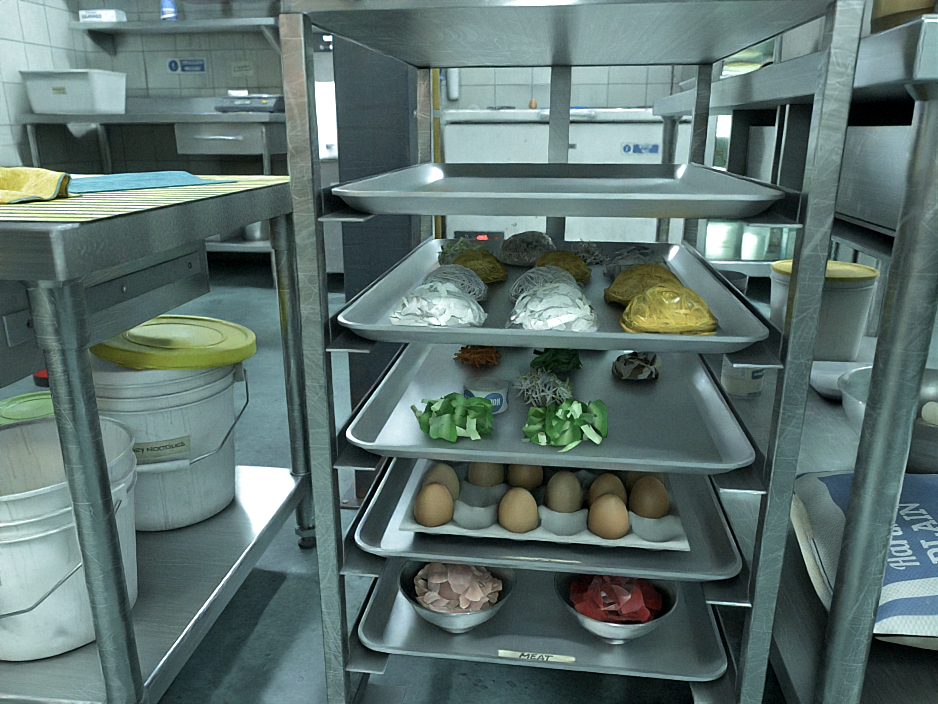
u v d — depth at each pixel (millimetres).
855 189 813
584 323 702
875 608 648
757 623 690
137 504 1144
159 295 946
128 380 1057
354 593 1270
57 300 662
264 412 2080
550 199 619
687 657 791
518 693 1044
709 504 842
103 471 733
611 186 952
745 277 1901
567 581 855
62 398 693
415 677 1075
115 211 721
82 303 684
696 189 900
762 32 736
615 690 1049
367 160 1355
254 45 4003
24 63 3673
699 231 3263
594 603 798
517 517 769
